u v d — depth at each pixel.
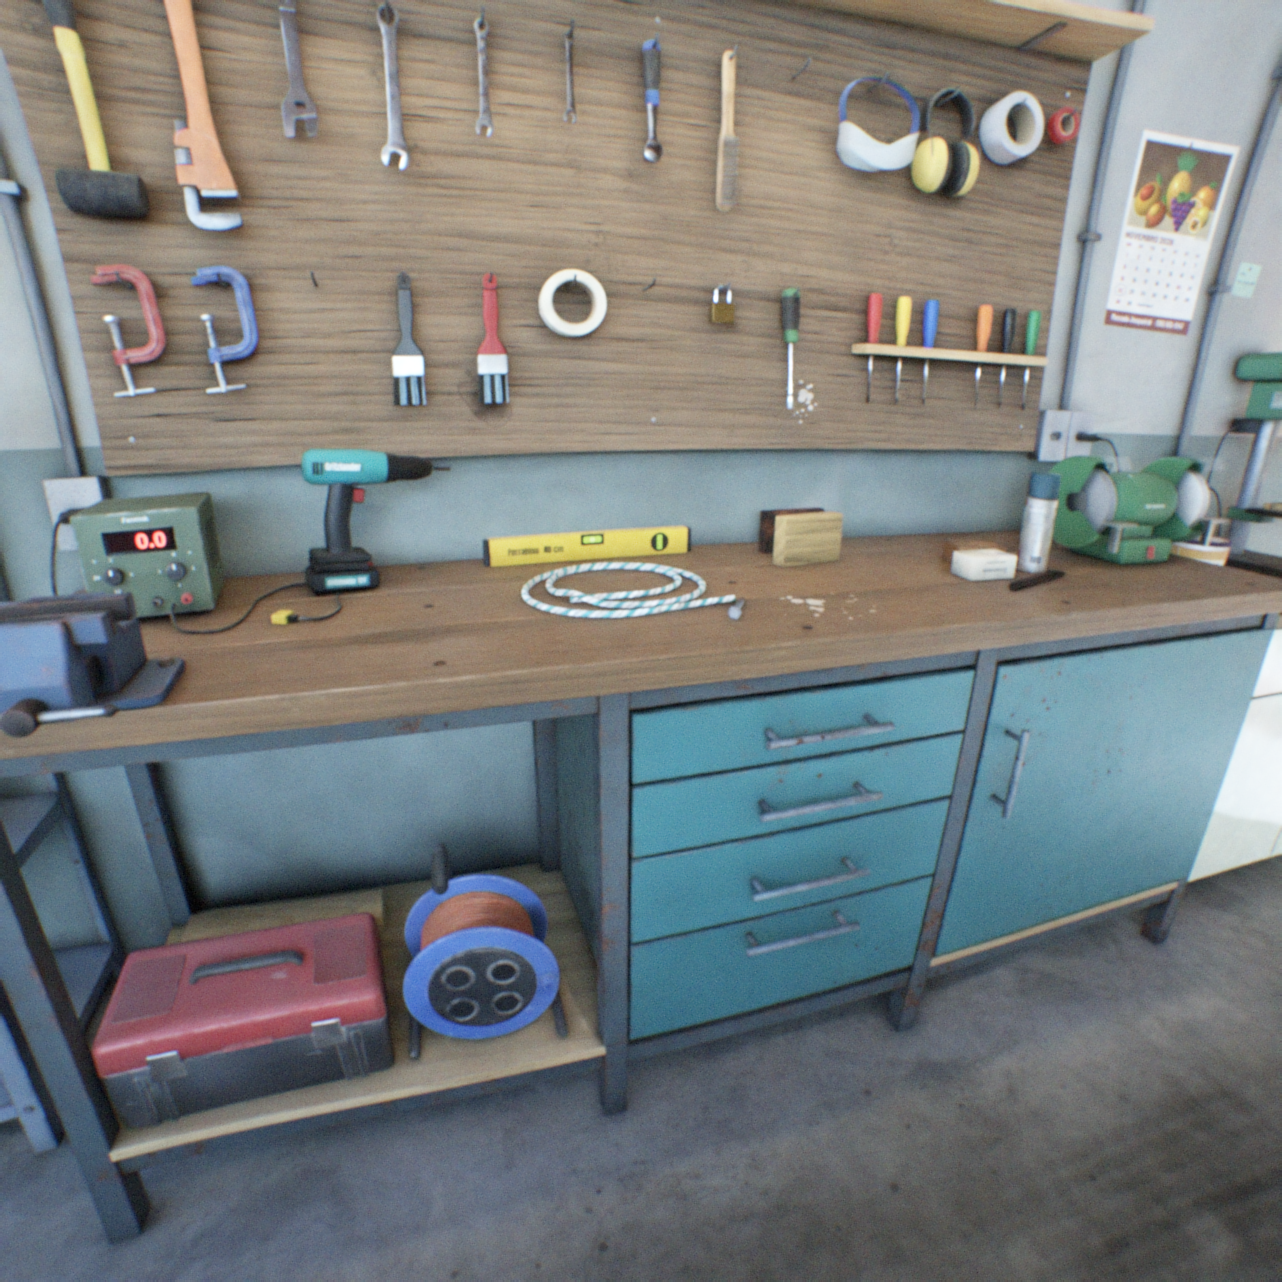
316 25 1.023
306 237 1.115
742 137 1.253
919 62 1.293
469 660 0.899
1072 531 1.418
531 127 1.153
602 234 1.246
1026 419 1.636
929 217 1.404
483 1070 1.116
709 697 0.998
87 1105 0.927
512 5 1.084
